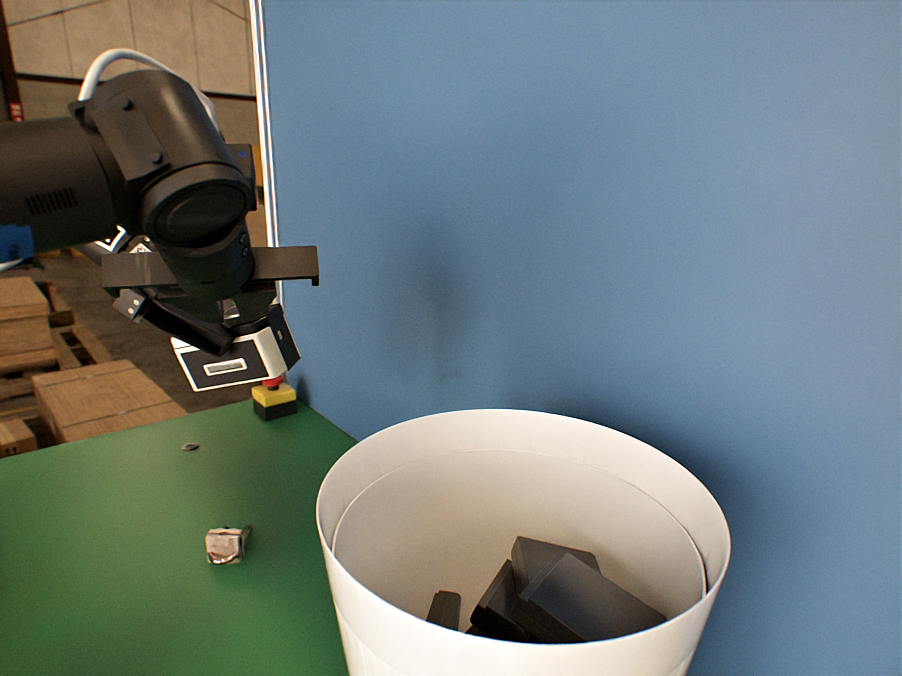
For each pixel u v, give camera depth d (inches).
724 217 18.49
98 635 24.49
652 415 21.92
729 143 17.97
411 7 28.84
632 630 15.45
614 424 23.42
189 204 10.97
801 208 16.71
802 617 18.77
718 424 19.89
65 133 9.77
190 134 10.90
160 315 20.61
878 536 16.63
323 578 28.15
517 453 21.28
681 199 19.51
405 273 33.43
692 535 16.44
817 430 17.42
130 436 42.33
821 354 16.97
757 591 19.84
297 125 40.90
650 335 21.38
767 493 18.96
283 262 16.89
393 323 35.43
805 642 18.84
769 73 16.75
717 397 19.74
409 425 20.10
